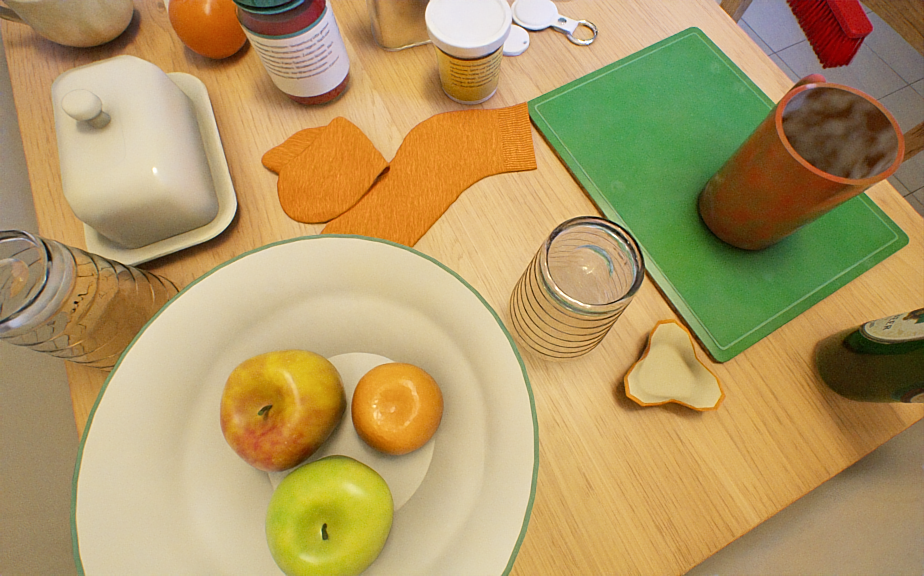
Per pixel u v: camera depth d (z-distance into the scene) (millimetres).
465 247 329
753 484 275
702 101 370
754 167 265
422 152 355
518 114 366
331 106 372
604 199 337
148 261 322
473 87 353
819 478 276
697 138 357
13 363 292
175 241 319
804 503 288
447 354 273
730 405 291
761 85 386
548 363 299
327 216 331
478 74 340
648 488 273
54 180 344
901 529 219
